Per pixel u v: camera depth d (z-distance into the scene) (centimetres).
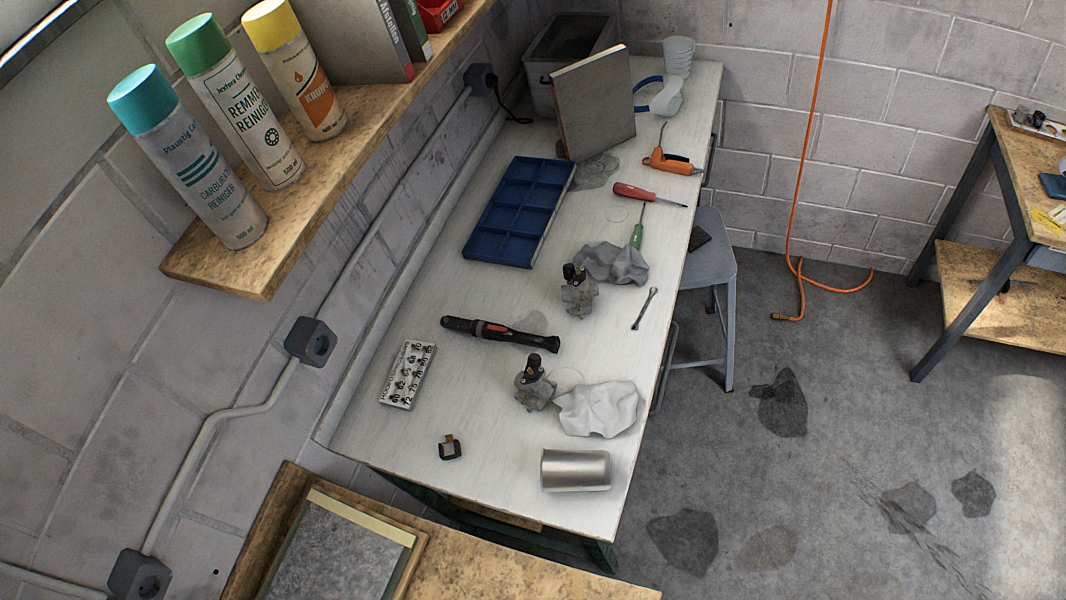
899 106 143.1
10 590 41.1
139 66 51.6
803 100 155.2
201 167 49.4
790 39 139.7
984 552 137.0
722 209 208.1
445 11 81.5
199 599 72.0
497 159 140.6
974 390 168.4
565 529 85.8
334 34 68.7
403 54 70.6
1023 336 144.1
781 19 135.5
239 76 52.0
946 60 124.2
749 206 201.7
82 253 50.1
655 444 181.2
